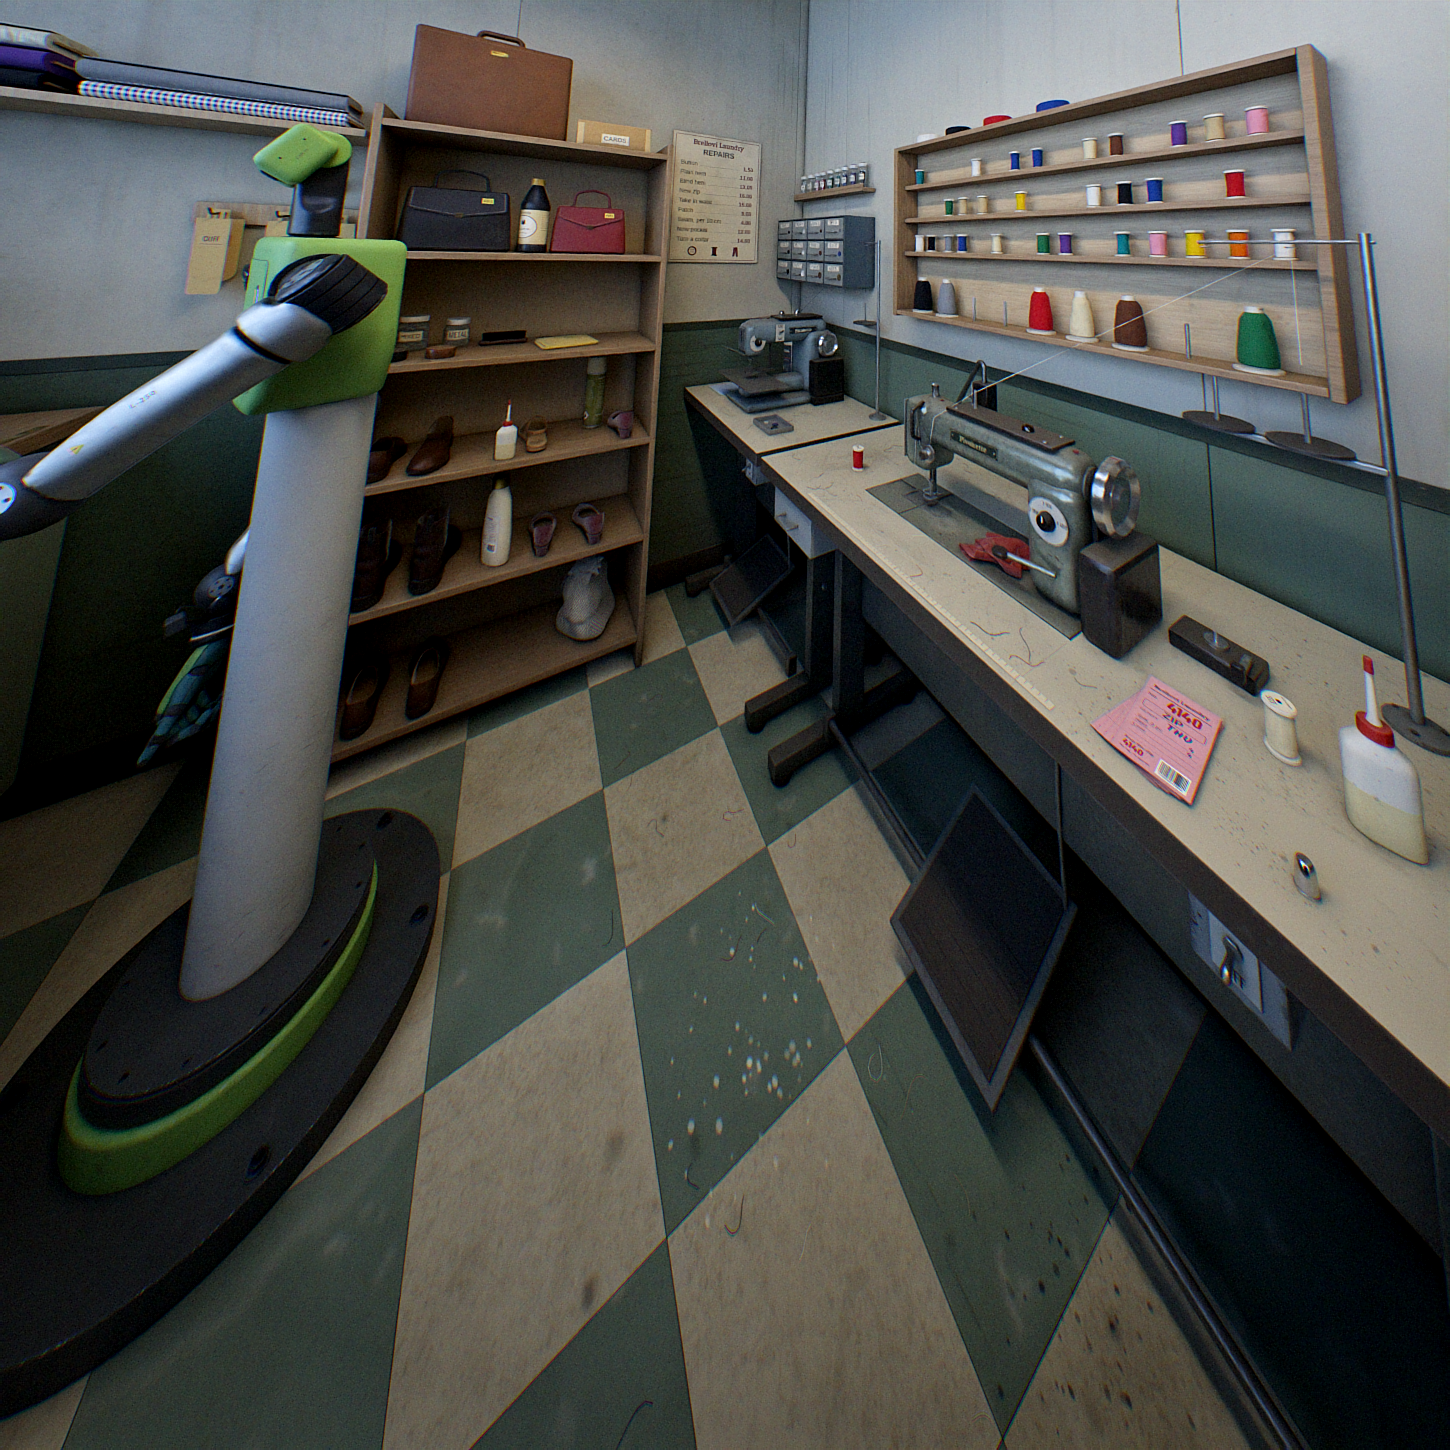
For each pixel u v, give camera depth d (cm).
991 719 96.5
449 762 119.4
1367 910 41.7
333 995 78.2
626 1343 56.8
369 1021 76.8
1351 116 77.7
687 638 159.4
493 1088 73.7
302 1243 61.9
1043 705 59.9
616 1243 62.5
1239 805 49.5
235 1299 58.6
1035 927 81.6
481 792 113.1
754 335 170.7
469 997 82.5
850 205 196.8
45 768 108.3
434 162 154.7
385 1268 60.6
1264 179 85.3
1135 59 106.7
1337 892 42.9
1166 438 95.8
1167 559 89.9
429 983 83.9
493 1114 71.5
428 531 125.0
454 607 148.0
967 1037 74.2
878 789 107.4
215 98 119.2
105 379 117.4
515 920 92.0
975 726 99.5
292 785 79.9
